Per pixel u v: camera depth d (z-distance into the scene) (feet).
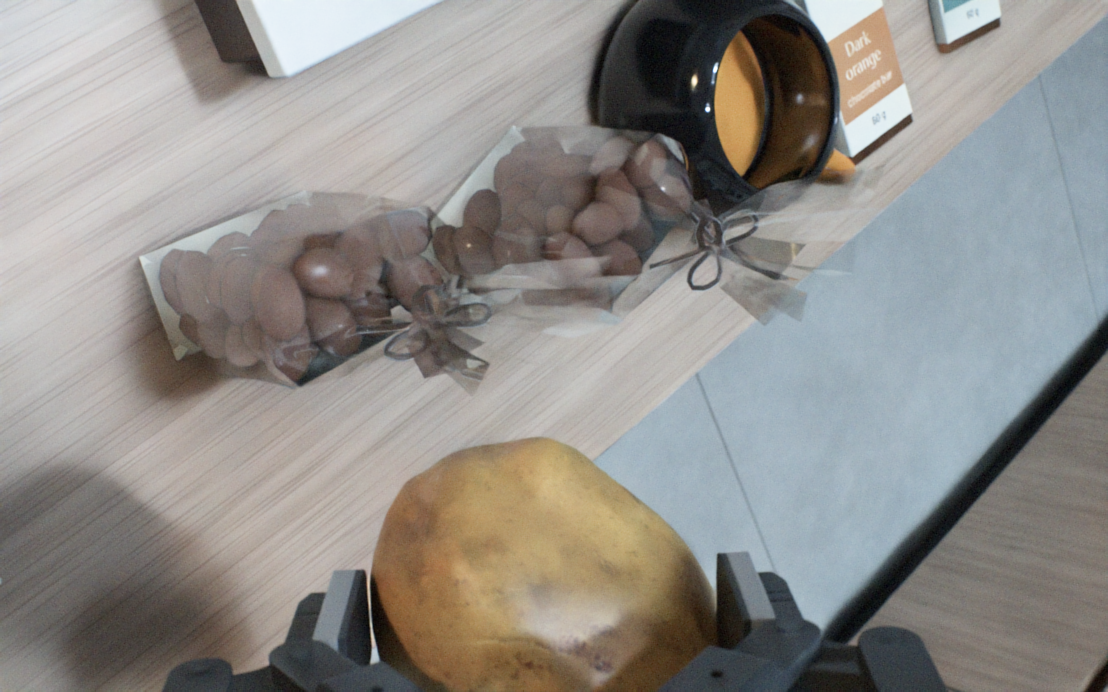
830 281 6.297
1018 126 7.122
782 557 6.309
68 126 1.496
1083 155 7.561
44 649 1.544
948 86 2.476
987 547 6.445
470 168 1.840
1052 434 6.997
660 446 5.736
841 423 6.464
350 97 1.715
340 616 0.881
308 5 1.450
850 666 0.813
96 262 1.535
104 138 1.524
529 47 1.878
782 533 6.289
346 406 1.762
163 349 1.597
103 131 1.522
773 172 2.073
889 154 2.389
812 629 0.829
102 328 1.548
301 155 1.681
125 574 1.597
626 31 1.900
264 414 1.690
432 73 1.786
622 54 1.888
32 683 1.538
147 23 1.539
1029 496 6.643
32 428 1.509
